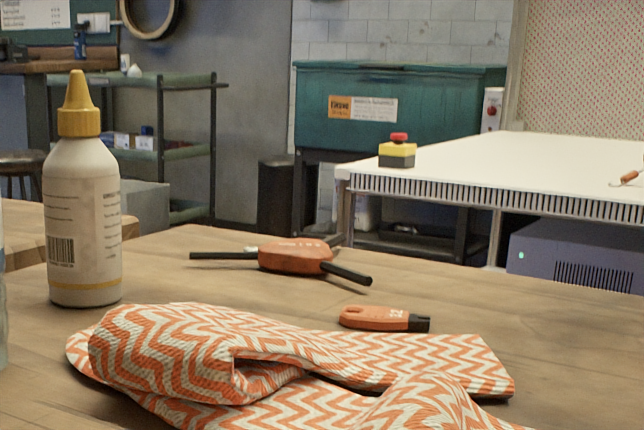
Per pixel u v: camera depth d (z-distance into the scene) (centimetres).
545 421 35.0
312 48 411.7
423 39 378.6
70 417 35.6
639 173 207.3
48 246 48.8
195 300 51.0
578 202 175.8
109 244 48.4
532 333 45.5
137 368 34.3
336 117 351.2
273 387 35.0
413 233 368.6
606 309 49.7
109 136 445.4
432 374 31.0
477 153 237.8
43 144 457.7
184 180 483.1
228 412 33.6
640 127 277.7
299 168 370.8
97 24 478.1
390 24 385.2
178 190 487.8
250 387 33.6
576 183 189.9
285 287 53.6
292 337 37.2
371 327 45.6
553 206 179.1
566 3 278.4
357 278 52.3
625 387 38.5
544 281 55.4
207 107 458.5
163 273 56.8
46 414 35.8
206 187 475.7
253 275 56.3
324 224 377.2
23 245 65.4
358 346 40.8
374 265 58.9
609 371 40.3
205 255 57.7
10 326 46.7
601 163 223.4
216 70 447.8
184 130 472.1
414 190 196.4
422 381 30.0
